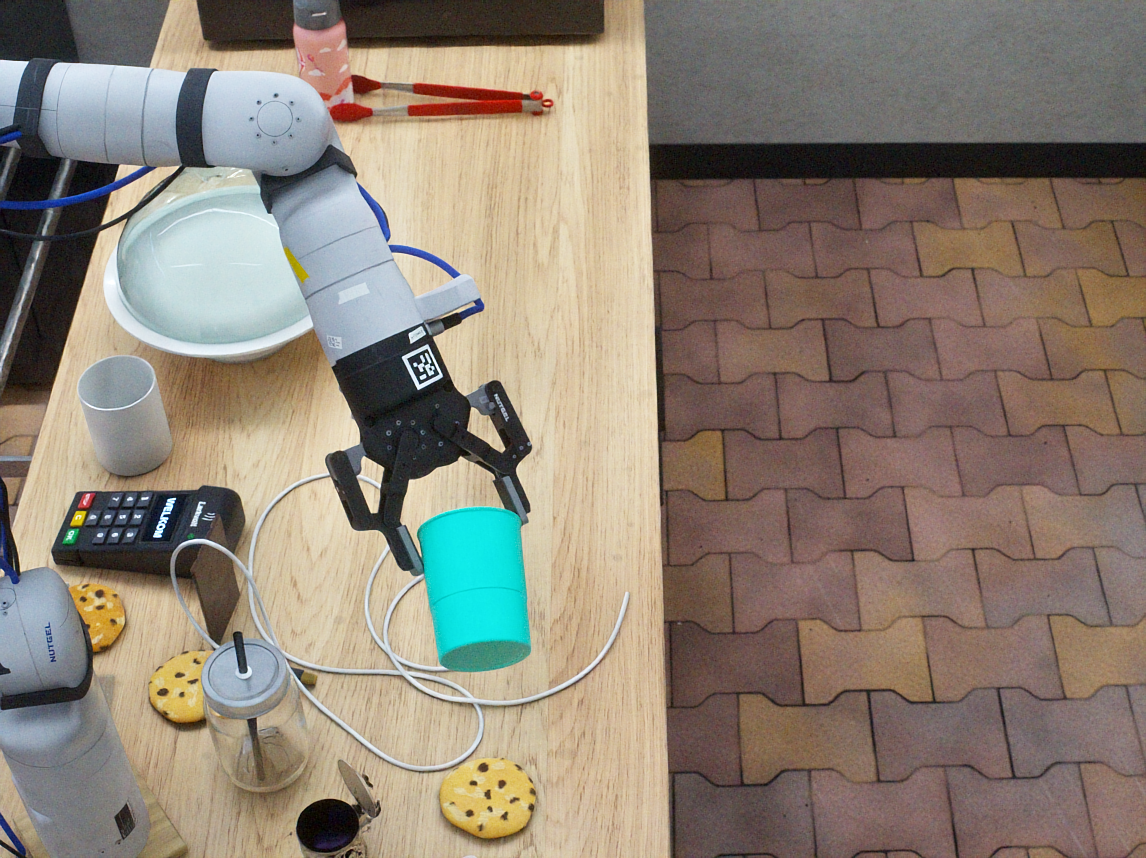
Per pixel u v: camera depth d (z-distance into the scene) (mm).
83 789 1443
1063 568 2916
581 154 2237
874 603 2875
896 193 3592
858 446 3114
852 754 2677
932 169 3607
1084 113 3505
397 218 2157
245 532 1817
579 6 2359
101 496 1817
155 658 1708
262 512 1835
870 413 3168
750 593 2894
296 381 1967
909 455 3097
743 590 2898
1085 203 3563
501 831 1560
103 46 3402
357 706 1667
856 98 3486
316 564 1787
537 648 1711
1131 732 2691
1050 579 2901
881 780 2644
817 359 3265
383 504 1294
